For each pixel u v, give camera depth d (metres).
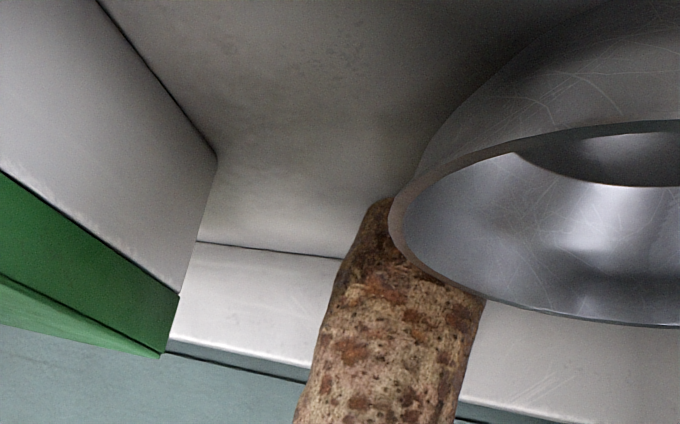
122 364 0.574
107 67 0.264
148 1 0.246
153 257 0.326
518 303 0.293
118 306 0.311
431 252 0.277
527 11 0.197
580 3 0.189
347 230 0.416
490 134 0.182
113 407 0.571
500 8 0.199
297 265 0.487
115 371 0.577
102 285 0.297
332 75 0.258
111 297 0.305
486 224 0.286
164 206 0.324
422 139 0.285
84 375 0.592
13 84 0.226
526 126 0.172
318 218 0.410
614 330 0.384
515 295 0.293
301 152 0.330
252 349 0.494
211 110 0.314
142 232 0.313
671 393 0.366
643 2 0.170
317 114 0.290
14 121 0.230
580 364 0.389
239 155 0.354
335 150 0.317
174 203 0.330
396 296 0.324
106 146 0.276
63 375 0.604
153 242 0.323
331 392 0.333
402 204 0.227
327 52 0.245
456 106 0.254
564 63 0.170
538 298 0.291
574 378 0.390
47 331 0.390
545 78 0.172
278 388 0.501
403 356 0.318
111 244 0.296
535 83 0.174
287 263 0.491
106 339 0.335
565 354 0.394
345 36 0.233
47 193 0.253
